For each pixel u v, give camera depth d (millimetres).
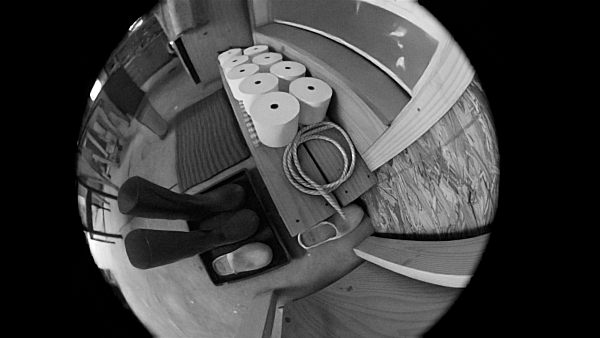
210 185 493
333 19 224
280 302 361
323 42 314
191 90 781
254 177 535
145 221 443
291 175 349
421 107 127
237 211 469
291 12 316
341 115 360
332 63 272
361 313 145
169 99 782
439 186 145
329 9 193
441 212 142
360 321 120
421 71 130
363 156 351
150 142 627
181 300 303
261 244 426
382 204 364
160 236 163
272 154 369
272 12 386
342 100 321
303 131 380
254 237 454
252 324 178
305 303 291
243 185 520
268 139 339
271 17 422
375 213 417
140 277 276
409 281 137
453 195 108
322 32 311
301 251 440
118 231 364
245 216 431
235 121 634
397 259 201
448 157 111
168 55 1215
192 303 311
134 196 190
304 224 308
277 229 469
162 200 227
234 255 370
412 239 247
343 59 273
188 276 374
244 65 388
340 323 144
